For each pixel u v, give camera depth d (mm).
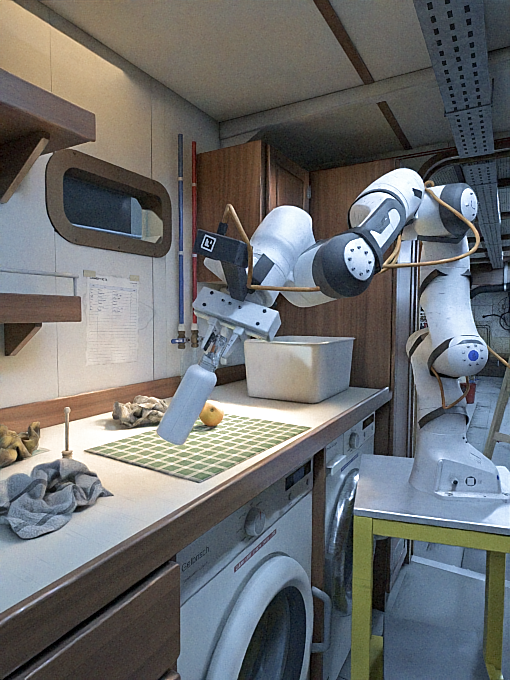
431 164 1939
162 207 1450
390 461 1244
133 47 1243
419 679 1037
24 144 922
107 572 474
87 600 452
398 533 921
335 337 1736
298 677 1023
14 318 868
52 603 417
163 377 1492
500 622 1197
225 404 1397
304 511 1118
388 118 1669
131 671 509
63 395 1156
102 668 471
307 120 1574
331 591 1233
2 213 1001
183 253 1503
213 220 1581
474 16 988
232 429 1085
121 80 1290
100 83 1225
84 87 1180
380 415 1709
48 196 1091
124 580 496
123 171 1299
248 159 1495
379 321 1693
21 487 646
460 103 1394
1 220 999
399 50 1251
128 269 1338
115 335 1301
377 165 1668
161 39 1206
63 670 428
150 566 533
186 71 1365
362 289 694
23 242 1046
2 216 1001
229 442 975
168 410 666
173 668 603
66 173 1207
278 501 976
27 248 1056
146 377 1421
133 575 509
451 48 1107
